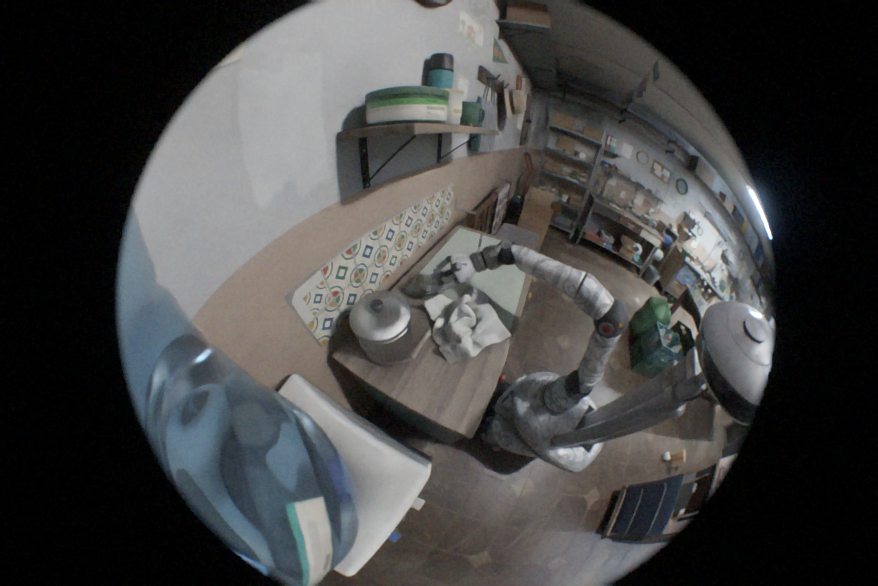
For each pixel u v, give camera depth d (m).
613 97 1.082
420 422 0.674
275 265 0.310
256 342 0.307
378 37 0.152
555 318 1.676
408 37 0.196
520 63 0.800
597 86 1.103
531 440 0.625
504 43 0.476
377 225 0.554
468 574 0.354
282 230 0.296
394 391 0.461
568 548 0.387
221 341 0.220
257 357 0.314
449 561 0.445
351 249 0.495
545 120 1.963
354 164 0.377
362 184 0.432
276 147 0.196
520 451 0.774
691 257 1.453
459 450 0.979
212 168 0.107
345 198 0.407
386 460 0.242
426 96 0.237
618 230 2.489
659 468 0.595
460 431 0.406
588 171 2.185
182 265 0.116
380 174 0.467
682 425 0.779
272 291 0.321
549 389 0.698
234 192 0.169
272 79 0.087
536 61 0.702
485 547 0.521
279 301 0.346
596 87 1.120
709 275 1.339
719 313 0.114
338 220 0.420
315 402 0.287
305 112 0.196
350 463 0.229
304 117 0.202
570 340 1.524
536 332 1.568
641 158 1.511
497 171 1.468
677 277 1.750
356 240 0.499
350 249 0.487
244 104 0.083
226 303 0.222
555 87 1.199
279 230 0.289
